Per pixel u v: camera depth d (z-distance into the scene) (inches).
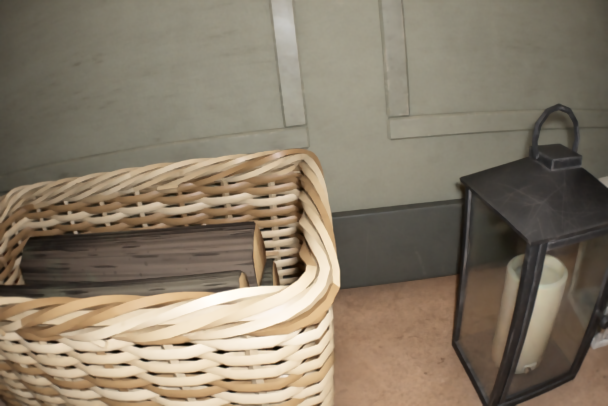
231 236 15.53
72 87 19.46
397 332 20.41
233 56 19.46
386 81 20.05
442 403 15.78
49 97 19.54
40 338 9.19
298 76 19.76
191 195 18.85
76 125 20.35
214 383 10.29
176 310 8.73
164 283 12.64
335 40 19.34
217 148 21.06
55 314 8.80
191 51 19.23
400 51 19.38
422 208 22.38
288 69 19.60
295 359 9.94
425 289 23.38
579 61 19.69
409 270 23.96
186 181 18.55
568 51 19.48
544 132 21.50
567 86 20.36
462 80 20.27
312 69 19.89
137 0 17.90
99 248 15.74
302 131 20.89
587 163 22.36
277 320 8.75
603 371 14.46
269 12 18.65
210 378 10.04
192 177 18.33
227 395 10.44
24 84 19.01
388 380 17.53
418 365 18.11
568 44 19.30
